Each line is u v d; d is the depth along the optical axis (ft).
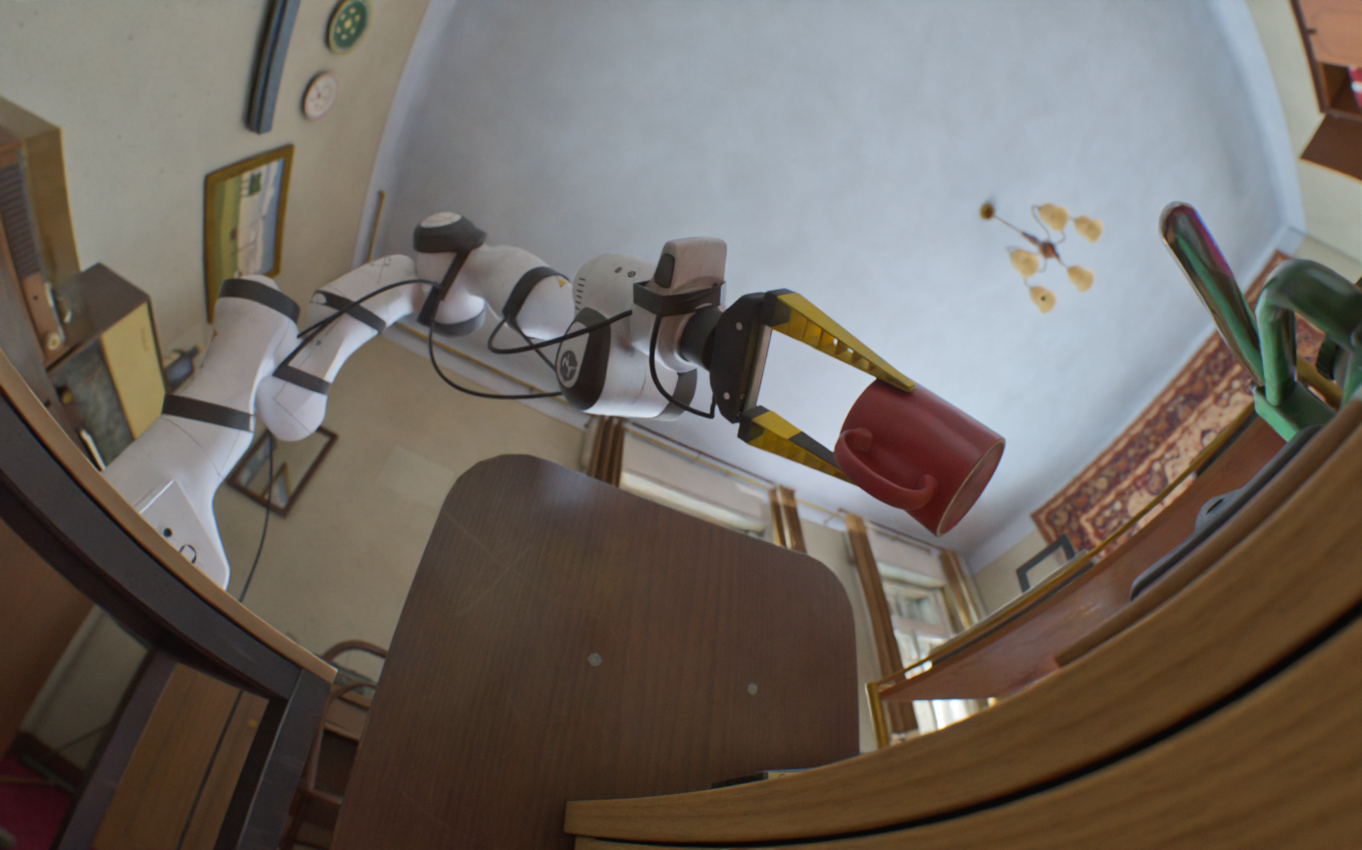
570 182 8.182
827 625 1.817
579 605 1.405
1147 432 10.174
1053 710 0.274
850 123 7.313
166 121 2.344
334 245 6.988
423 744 0.913
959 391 10.717
